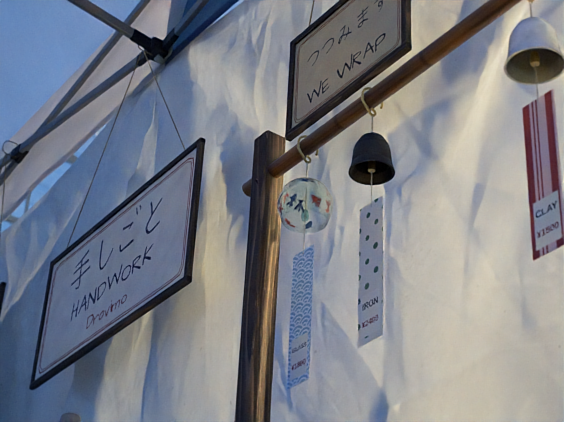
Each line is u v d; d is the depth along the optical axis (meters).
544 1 1.693
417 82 1.905
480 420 1.504
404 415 1.642
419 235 1.756
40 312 2.857
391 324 1.736
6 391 2.896
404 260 1.765
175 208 2.279
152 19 2.915
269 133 1.646
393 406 1.673
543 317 1.482
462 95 1.821
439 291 1.672
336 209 1.958
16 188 3.330
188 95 2.639
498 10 1.319
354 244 1.884
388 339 1.730
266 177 1.608
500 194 1.641
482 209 1.656
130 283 2.330
